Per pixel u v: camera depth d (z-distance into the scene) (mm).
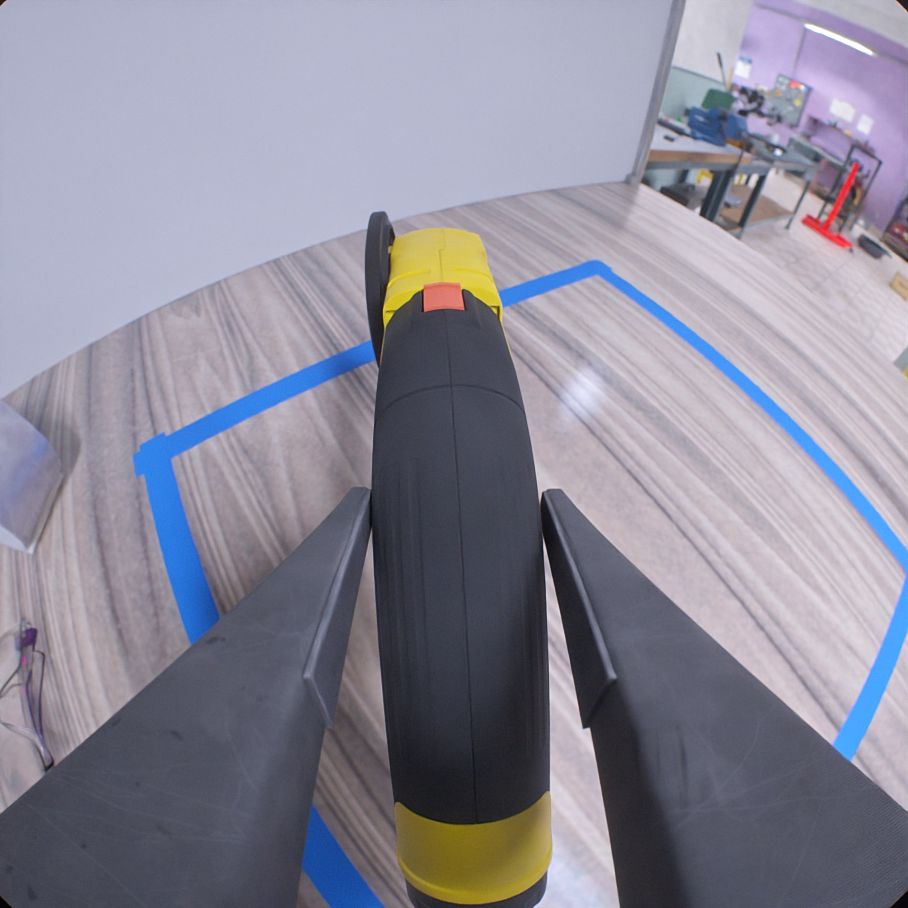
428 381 91
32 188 261
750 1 1304
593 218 650
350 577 75
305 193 487
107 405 373
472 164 592
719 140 1299
